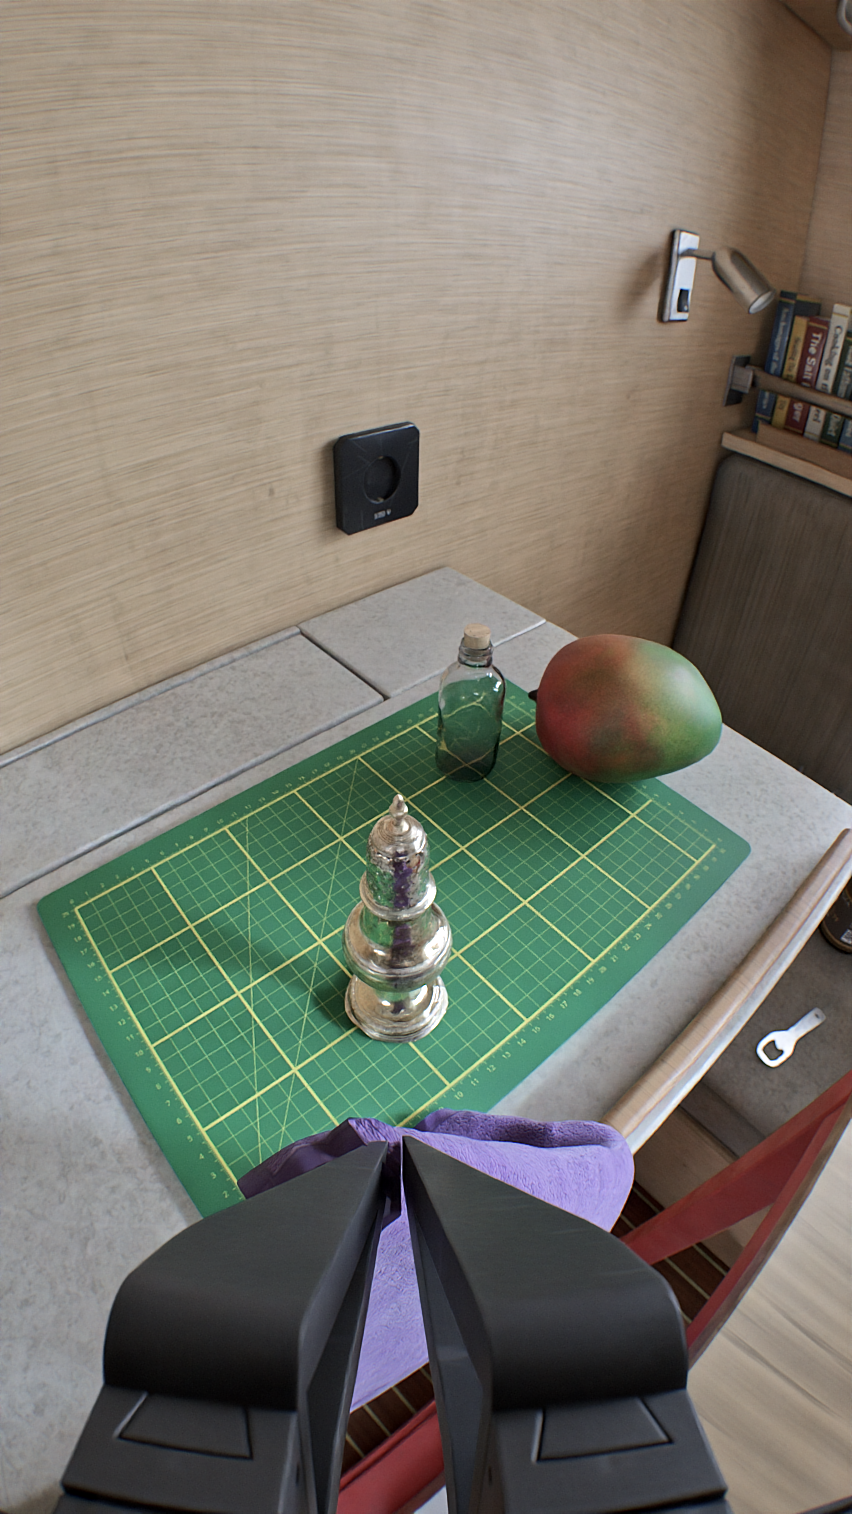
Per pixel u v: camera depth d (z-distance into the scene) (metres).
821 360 0.759
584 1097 0.284
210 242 0.359
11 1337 0.197
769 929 0.324
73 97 0.258
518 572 0.748
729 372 0.809
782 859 0.383
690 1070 0.290
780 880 0.371
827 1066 0.696
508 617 0.586
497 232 0.479
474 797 0.422
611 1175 0.214
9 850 0.390
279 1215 0.078
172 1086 0.285
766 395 0.843
